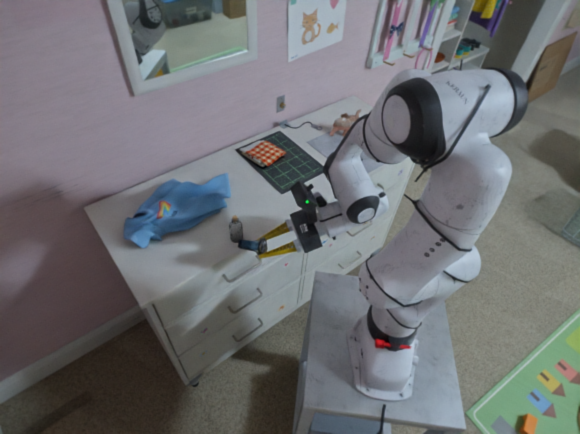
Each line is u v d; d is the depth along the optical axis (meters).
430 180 0.578
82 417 1.537
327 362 0.948
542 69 3.188
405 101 0.501
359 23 1.523
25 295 1.312
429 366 0.955
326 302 1.060
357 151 0.880
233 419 1.561
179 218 1.142
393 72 1.895
